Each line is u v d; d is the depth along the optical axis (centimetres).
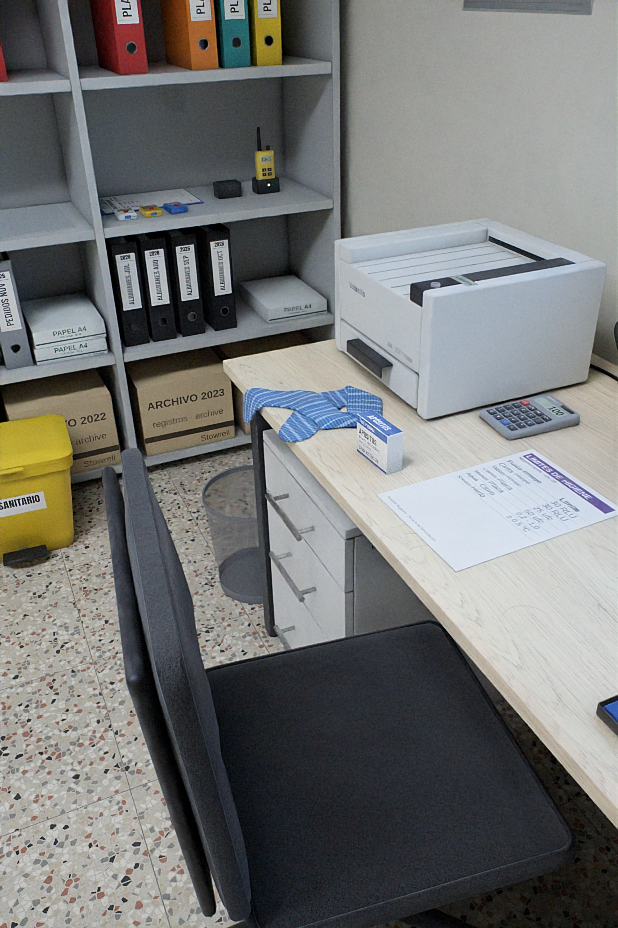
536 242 153.7
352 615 150.0
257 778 112.4
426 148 209.4
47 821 159.4
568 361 148.9
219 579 220.0
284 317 265.6
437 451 133.5
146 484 98.0
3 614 212.4
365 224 250.2
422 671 127.9
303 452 134.4
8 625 208.7
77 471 259.2
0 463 213.6
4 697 187.5
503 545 110.8
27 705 185.3
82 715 182.4
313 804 108.0
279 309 263.5
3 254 240.5
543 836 104.3
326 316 269.3
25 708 184.5
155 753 77.9
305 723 120.4
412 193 220.7
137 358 248.4
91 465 260.4
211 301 255.9
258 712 122.9
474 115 187.8
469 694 124.3
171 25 227.5
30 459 215.7
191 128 260.5
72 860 152.2
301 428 140.4
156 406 260.1
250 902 98.3
